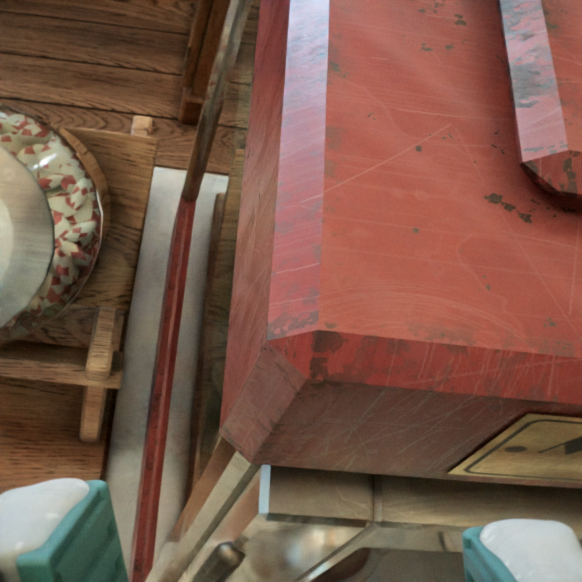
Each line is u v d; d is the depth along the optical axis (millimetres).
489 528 121
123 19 2059
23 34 1982
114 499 605
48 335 644
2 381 620
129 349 664
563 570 107
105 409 624
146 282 695
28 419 610
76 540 107
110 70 1971
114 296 647
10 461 593
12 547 100
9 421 607
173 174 751
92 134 627
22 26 1994
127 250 643
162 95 1960
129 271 645
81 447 607
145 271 699
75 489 117
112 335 510
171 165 1868
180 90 1977
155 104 1944
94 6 2065
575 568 109
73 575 103
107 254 641
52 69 1944
